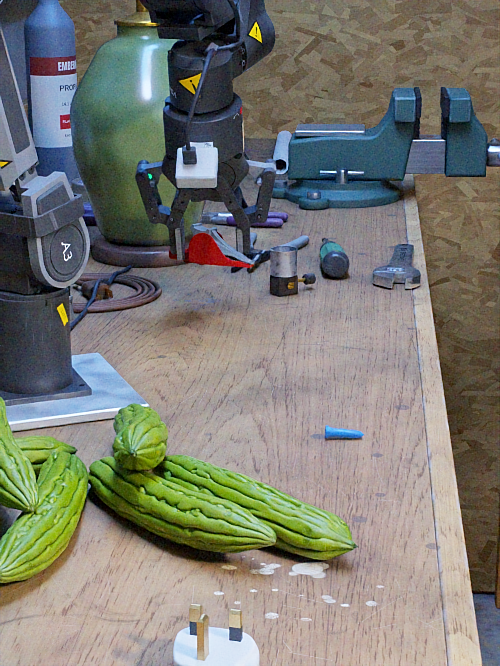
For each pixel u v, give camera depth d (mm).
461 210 2585
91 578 871
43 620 820
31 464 1011
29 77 2074
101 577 872
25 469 896
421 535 928
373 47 2517
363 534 930
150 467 936
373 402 1180
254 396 1196
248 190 2079
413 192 2059
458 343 2655
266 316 1432
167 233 1630
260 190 1378
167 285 1553
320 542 874
